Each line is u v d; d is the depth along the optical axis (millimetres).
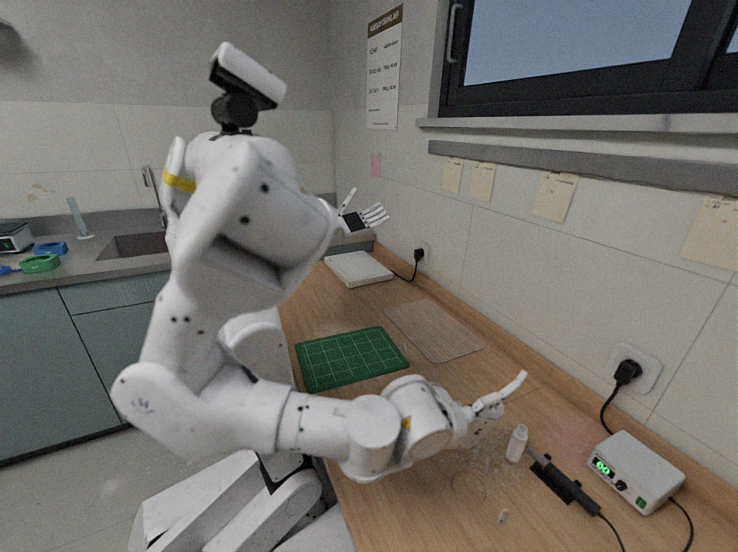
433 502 577
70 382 1335
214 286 340
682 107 562
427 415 435
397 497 584
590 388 760
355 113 1651
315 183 2058
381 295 1273
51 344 1247
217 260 329
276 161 392
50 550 1147
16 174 1447
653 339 625
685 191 545
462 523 548
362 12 1409
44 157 1464
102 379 1386
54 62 1358
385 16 1250
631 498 570
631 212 621
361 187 1746
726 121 468
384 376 864
